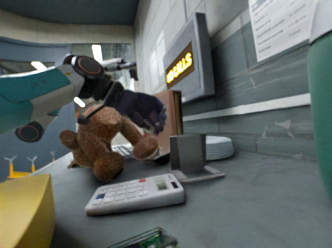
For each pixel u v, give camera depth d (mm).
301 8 393
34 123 649
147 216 230
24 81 259
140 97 419
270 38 460
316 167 345
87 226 212
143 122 462
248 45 543
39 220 129
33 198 143
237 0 561
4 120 231
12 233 100
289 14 411
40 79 278
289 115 433
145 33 1900
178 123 702
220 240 164
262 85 510
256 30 502
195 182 344
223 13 638
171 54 920
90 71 352
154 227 201
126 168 526
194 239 171
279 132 468
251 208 218
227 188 297
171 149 425
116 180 411
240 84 600
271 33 455
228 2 603
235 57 609
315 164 364
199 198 270
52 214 203
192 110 974
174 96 682
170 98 679
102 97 386
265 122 513
